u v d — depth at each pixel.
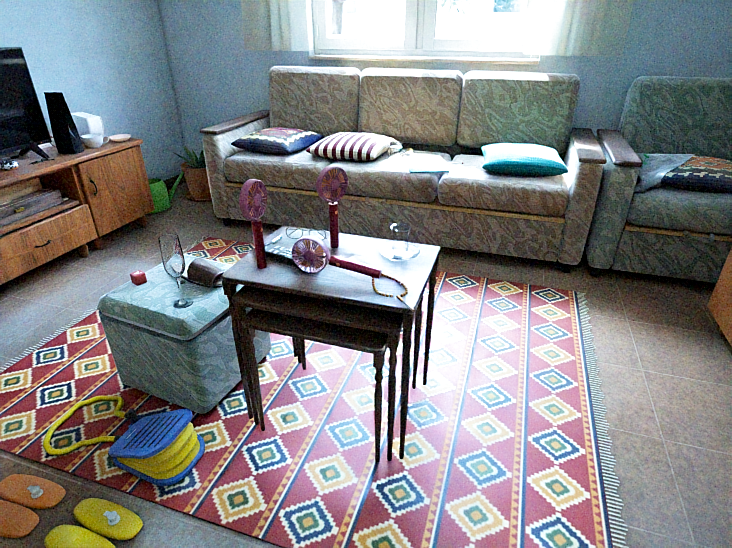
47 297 2.110
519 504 1.196
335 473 1.278
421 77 2.649
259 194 1.158
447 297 2.096
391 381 1.167
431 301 1.420
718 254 2.028
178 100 3.405
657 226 2.053
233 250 2.531
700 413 1.480
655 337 1.837
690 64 2.369
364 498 1.211
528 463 1.307
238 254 2.487
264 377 1.625
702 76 2.376
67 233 2.272
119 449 1.275
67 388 1.577
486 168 2.239
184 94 3.367
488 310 2.001
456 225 2.350
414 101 2.704
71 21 2.558
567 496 1.216
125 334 1.419
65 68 2.565
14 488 1.234
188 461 1.287
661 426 1.433
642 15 2.340
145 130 3.177
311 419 1.453
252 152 2.690
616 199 2.043
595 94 2.561
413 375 1.547
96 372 1.649
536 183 2.175
